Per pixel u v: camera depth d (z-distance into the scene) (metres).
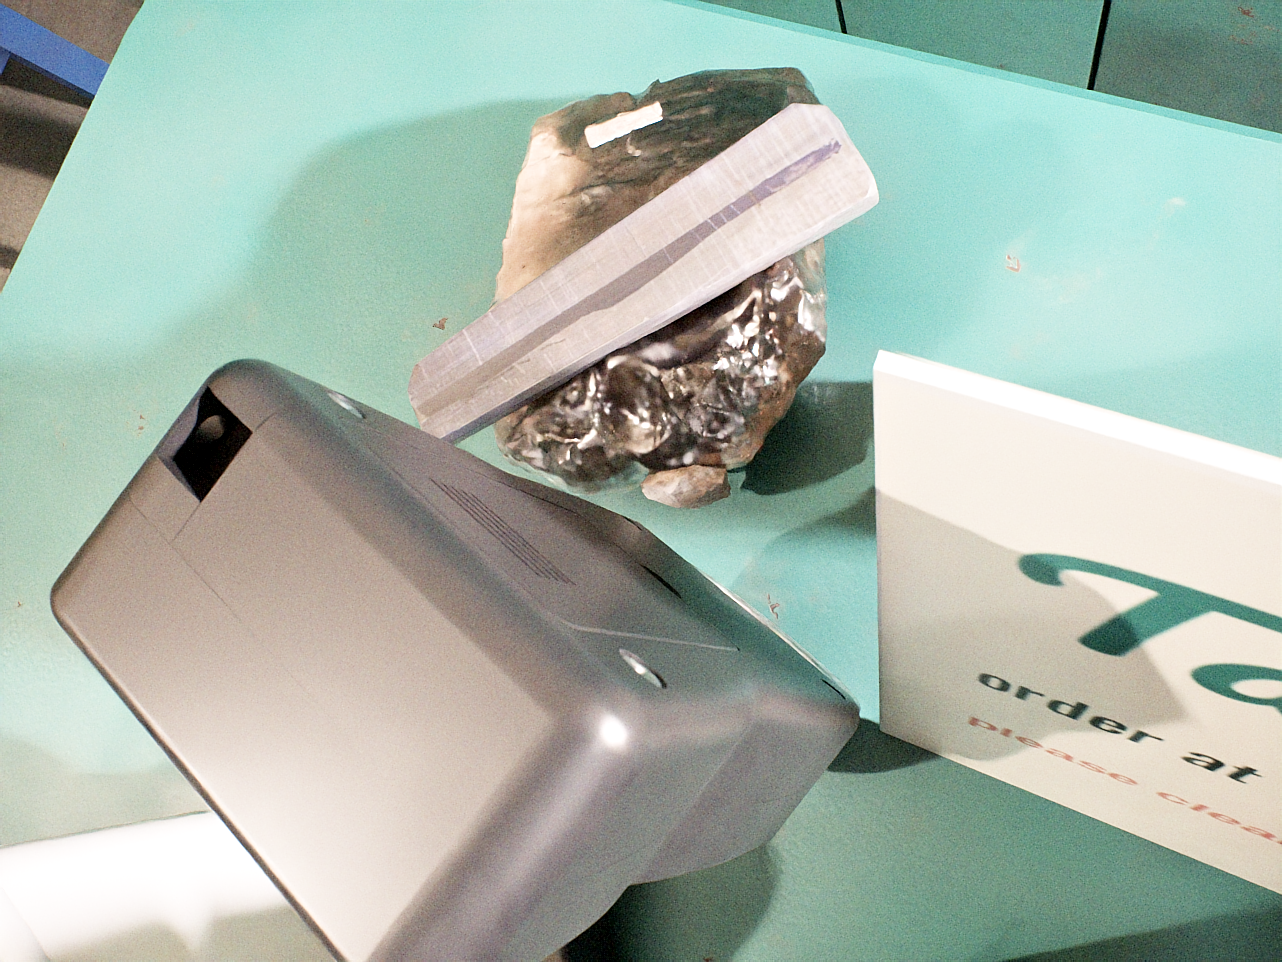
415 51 0.239
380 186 0.235
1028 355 0.186
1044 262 0.189
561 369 0.169
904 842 0.177
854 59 0.207
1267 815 0.122
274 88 0.250
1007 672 0.114
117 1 1.290
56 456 0.248
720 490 0.177
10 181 1.285
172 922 0.155
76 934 0.141
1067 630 0.094
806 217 0.162
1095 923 0.167
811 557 0.191
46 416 0.251
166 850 0.167
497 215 0.225
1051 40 0.556
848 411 0.194
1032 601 0.091
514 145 0.227
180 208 0.251
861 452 0.192
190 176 0.252
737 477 0.198
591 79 0.224
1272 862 0.142
